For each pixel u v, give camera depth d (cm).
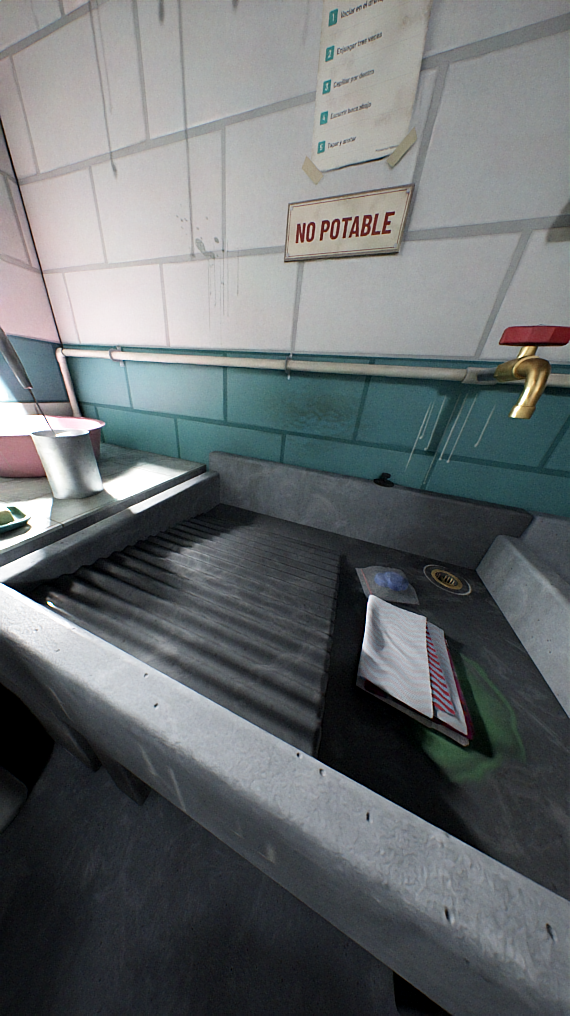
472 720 30.4
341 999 46.6
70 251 69.5
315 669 28.0
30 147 62.1
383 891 13.6
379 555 61.0
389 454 59.7
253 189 49.2
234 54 42.9
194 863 58.4
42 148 61.0
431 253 43.7
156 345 71.5
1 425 68.6
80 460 50.1
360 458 62.7
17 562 33.8
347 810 16.0
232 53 43.0
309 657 30.0
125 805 65.5
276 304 55.8
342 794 16.6
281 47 40.7
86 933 50.1
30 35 52.8
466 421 51.5
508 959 12.1
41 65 54.1
